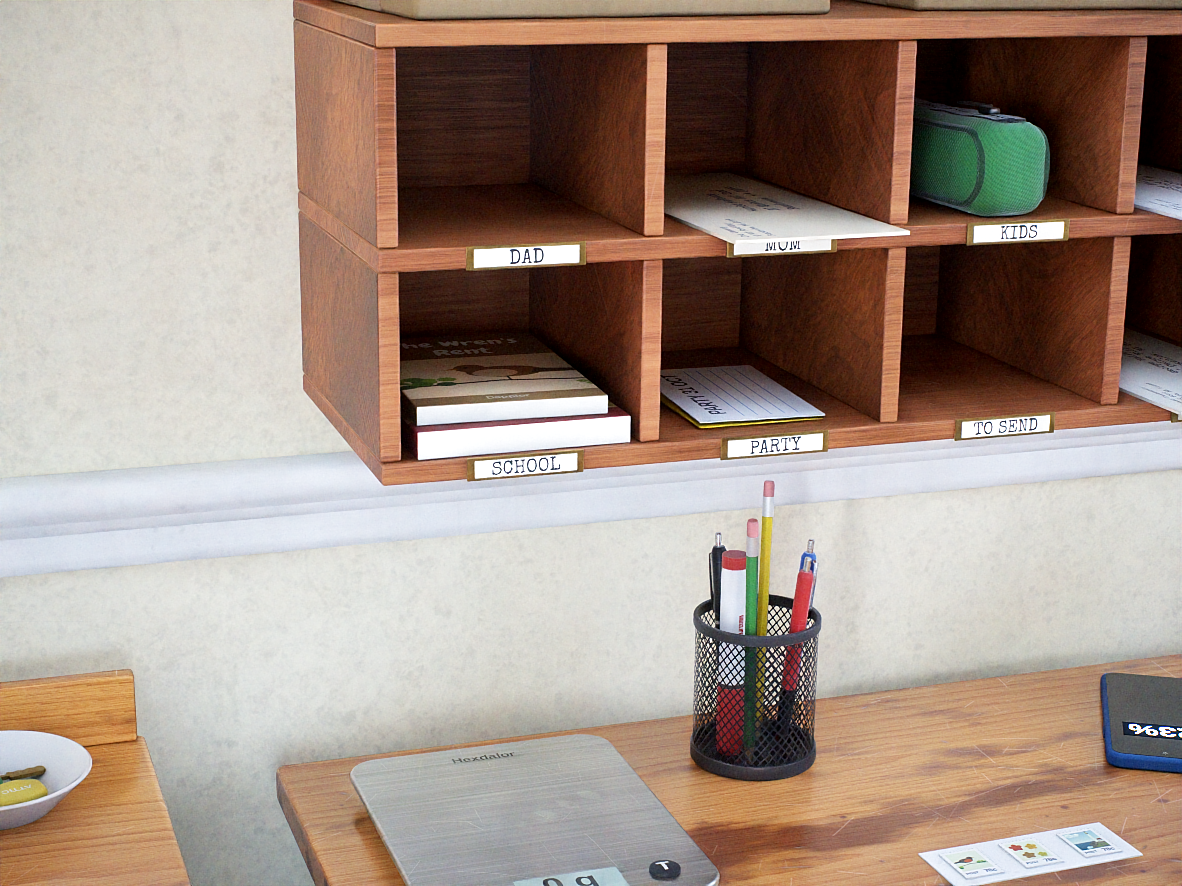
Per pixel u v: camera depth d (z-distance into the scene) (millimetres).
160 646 1307
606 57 1142
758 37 1095
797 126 1260
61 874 1098
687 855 1164
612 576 1398
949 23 1128
